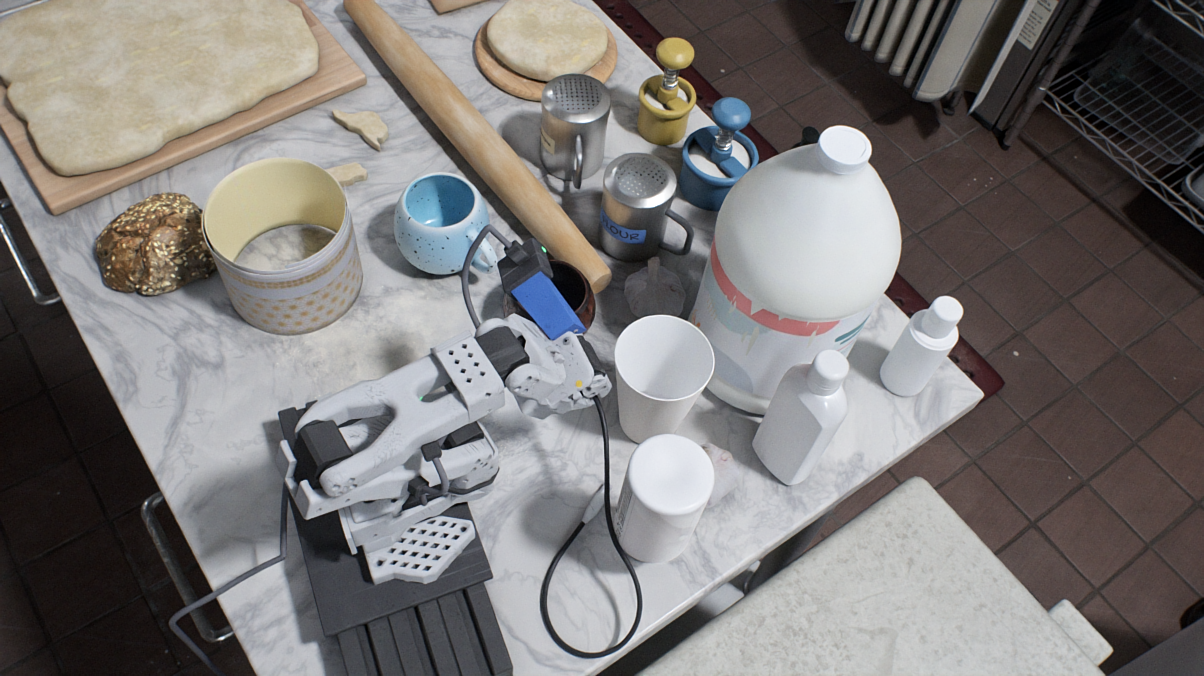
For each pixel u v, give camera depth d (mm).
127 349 928
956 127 2459
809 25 2623
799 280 767
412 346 952
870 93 2503
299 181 959
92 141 1009
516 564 845
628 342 863
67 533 1744
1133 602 1826
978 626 883
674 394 924
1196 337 2166
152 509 963
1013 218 2312
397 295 983
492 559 846
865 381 971
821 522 1244
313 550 790
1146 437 2020
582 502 880
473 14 1212
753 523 882
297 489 651
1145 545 1889
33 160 1019
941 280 2197
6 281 2013
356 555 791
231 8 1129
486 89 1145
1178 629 1805
